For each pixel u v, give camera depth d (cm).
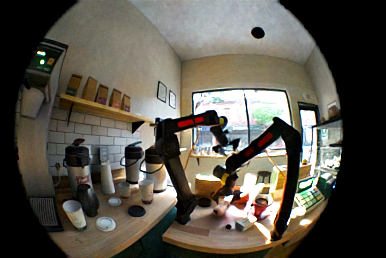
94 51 49.5
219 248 16.8
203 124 41.3
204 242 21.2
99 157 65.3
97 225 19.8
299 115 107.5
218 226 29.1
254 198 33.8
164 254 38.5
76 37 25.2
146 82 121.7
